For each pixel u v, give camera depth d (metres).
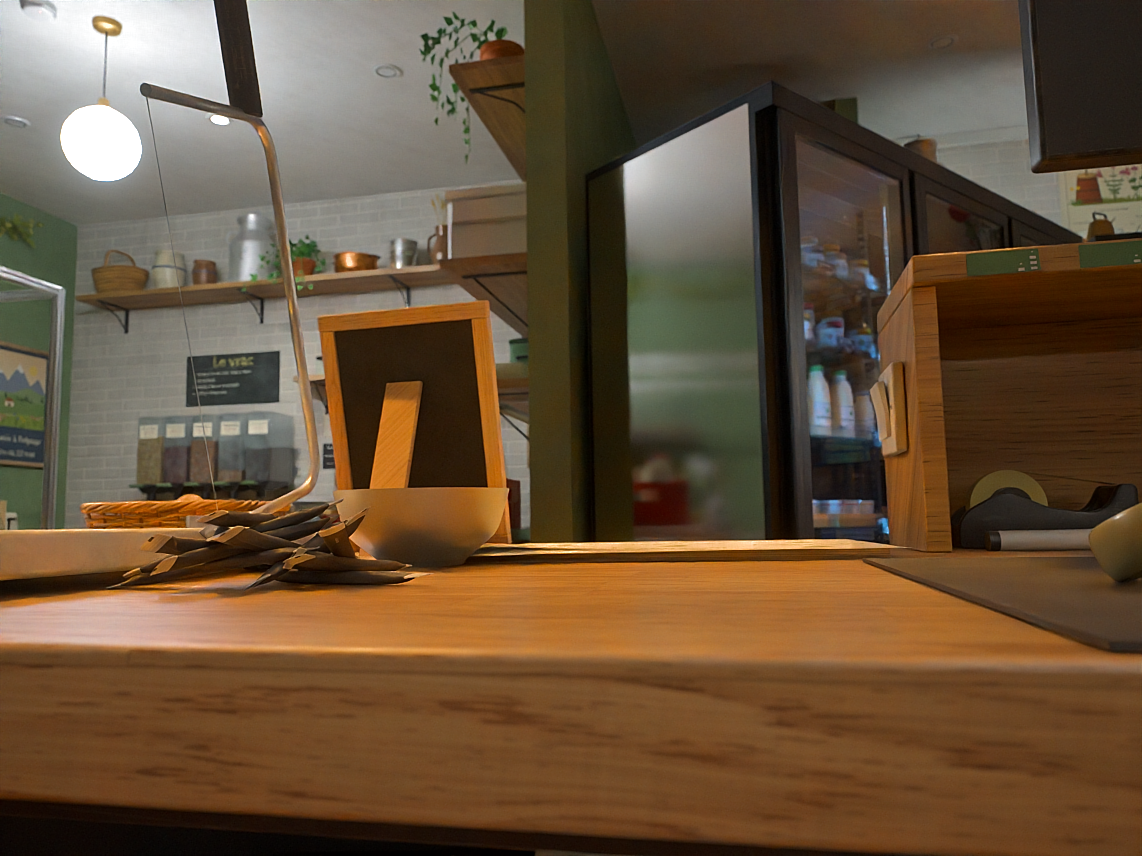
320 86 3.584
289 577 0.445
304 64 3.412
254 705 0.206
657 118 3.917
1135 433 0.840
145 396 4.951
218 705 0.208
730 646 0.195
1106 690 0.168
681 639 0.208
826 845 0.176
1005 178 4.061
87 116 2.956
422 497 0.573
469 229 2.661
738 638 0.208
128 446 4.941
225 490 4.496
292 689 0.204
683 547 0.673
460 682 0.195
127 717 0.213
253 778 0.204
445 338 0.908
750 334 2.055
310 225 4.832
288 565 0.397
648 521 2.291
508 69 2.596
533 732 0.191
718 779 0.181
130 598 0.364
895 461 0.838
